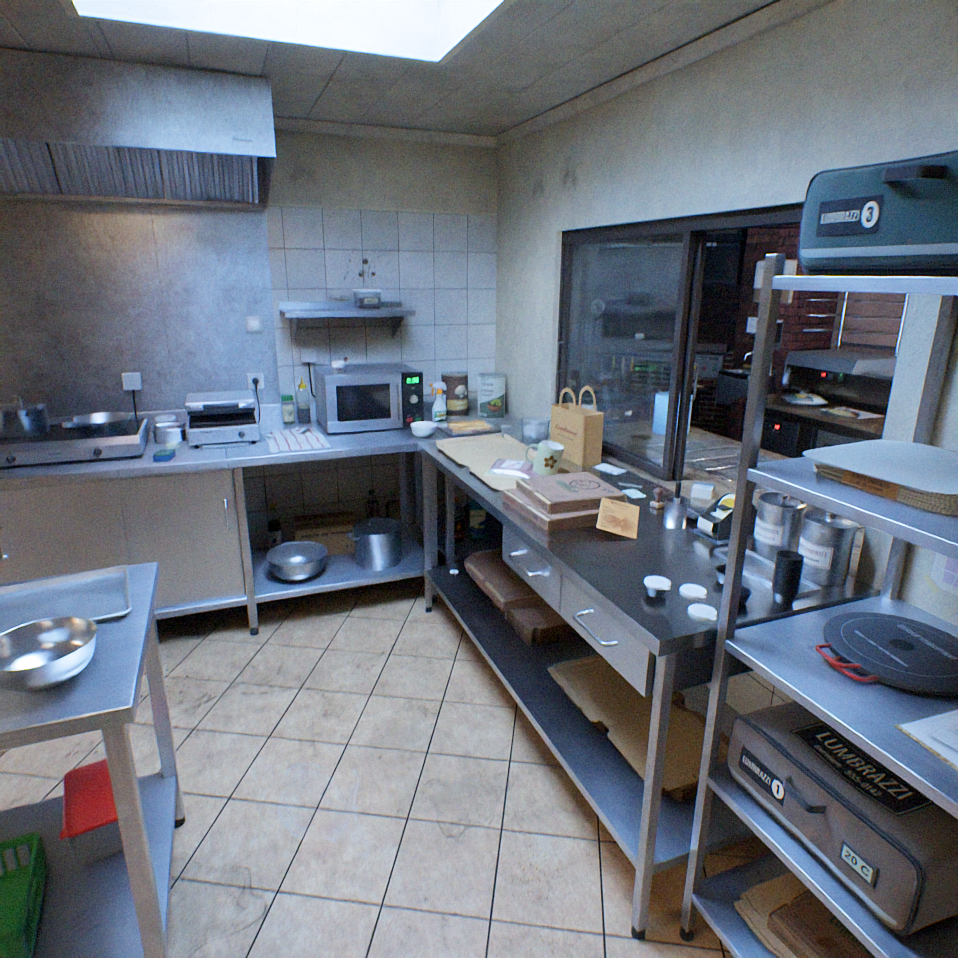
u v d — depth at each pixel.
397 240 3.524
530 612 2.728
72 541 2.735
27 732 1.191
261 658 2.955
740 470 1.358
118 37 2.090
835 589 1.692
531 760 2.347
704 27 1.970
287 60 2.303
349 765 2.316
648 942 1.709
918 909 1.143
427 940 1.709
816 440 4.051
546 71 2.405
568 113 2.848
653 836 1.621
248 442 3.115
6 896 1.596
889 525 1.062
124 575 1.774
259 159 3.137
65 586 1.715
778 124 1.853
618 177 2.586
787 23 1.793
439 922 1.757
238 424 3.049
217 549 2.990
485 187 3.625
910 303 1.553
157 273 3.148
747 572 1.785
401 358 3.708
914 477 1.150
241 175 3.012
